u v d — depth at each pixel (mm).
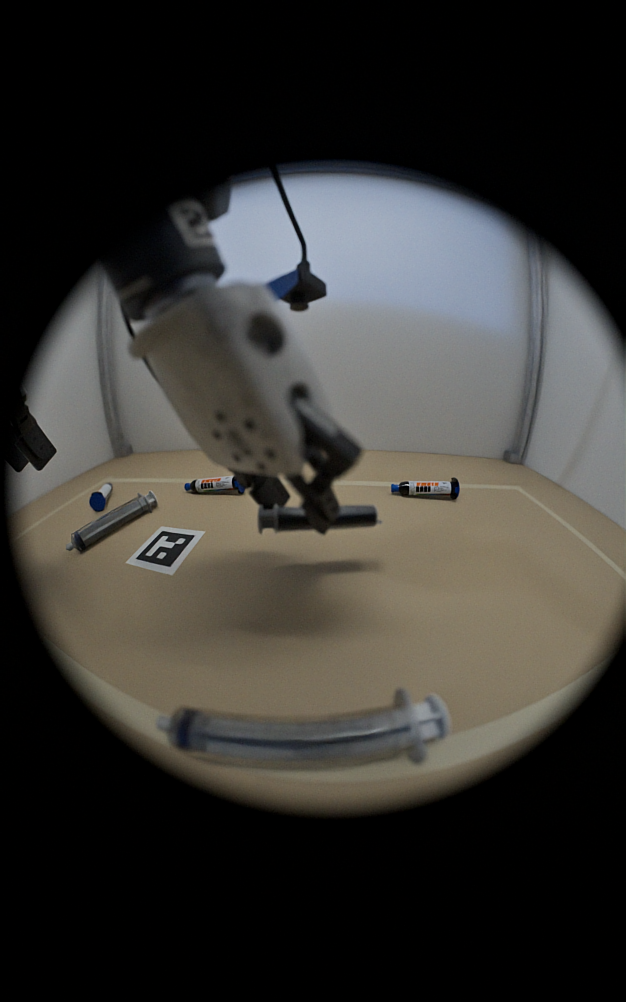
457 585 193
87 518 257
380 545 255
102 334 404
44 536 189
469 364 512
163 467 491
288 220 336
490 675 106
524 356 478
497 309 425
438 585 195
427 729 74
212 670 115
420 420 594
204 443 133
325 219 337
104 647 100
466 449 626
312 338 503
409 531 280
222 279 413
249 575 205
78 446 435
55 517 241
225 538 256
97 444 515
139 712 70
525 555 221
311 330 493
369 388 560
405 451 636
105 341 425
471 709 88
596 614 116
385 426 605
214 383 82
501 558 222
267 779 56
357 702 104
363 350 515
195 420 111
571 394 372
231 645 136
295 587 196
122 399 548
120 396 543
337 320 480
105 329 407
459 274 393
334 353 520
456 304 437
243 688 107
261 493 184
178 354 74
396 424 602
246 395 83
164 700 84
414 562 227
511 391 533
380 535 272
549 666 95
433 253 371
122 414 572
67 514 257
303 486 134
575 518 290
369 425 605
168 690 92
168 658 113
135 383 529
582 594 145
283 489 208
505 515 312
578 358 318
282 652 136
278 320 81
